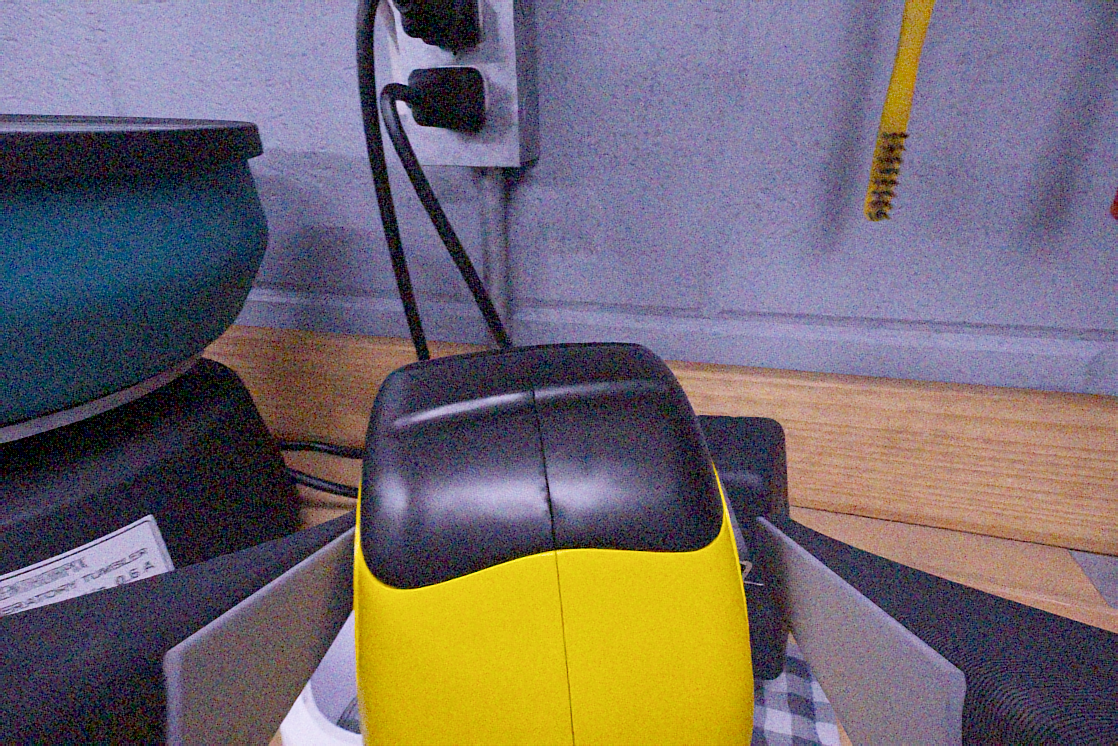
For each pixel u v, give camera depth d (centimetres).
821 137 35.1
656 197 38.4
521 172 40.1
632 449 8.2
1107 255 33.9
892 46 32.9
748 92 35.2
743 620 8.1
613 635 7.5
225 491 31.7
